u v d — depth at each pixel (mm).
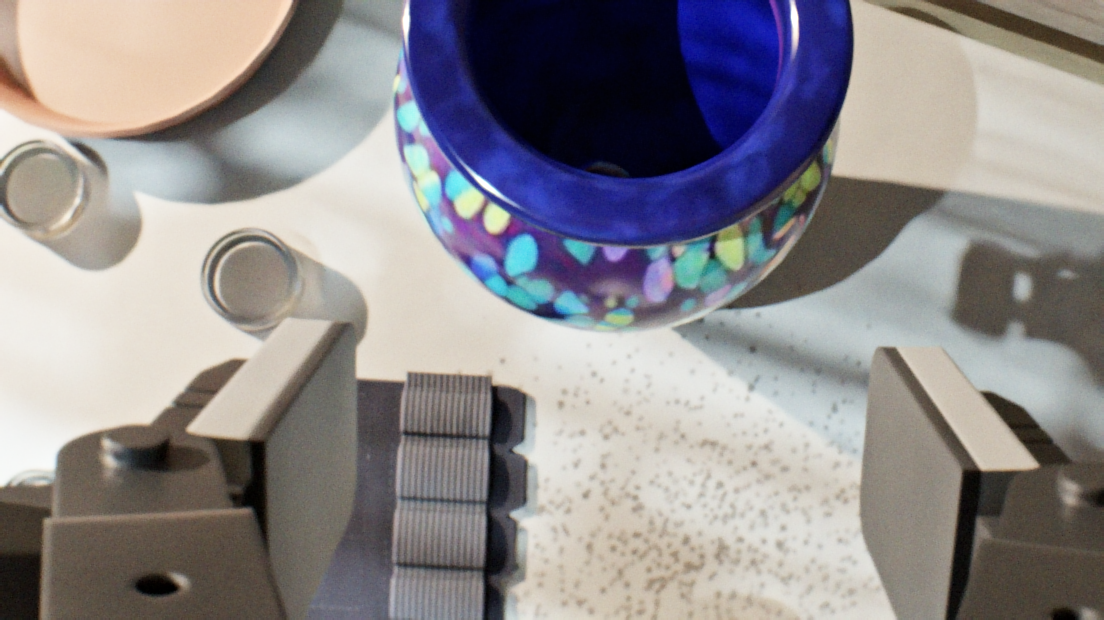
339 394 123
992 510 98
